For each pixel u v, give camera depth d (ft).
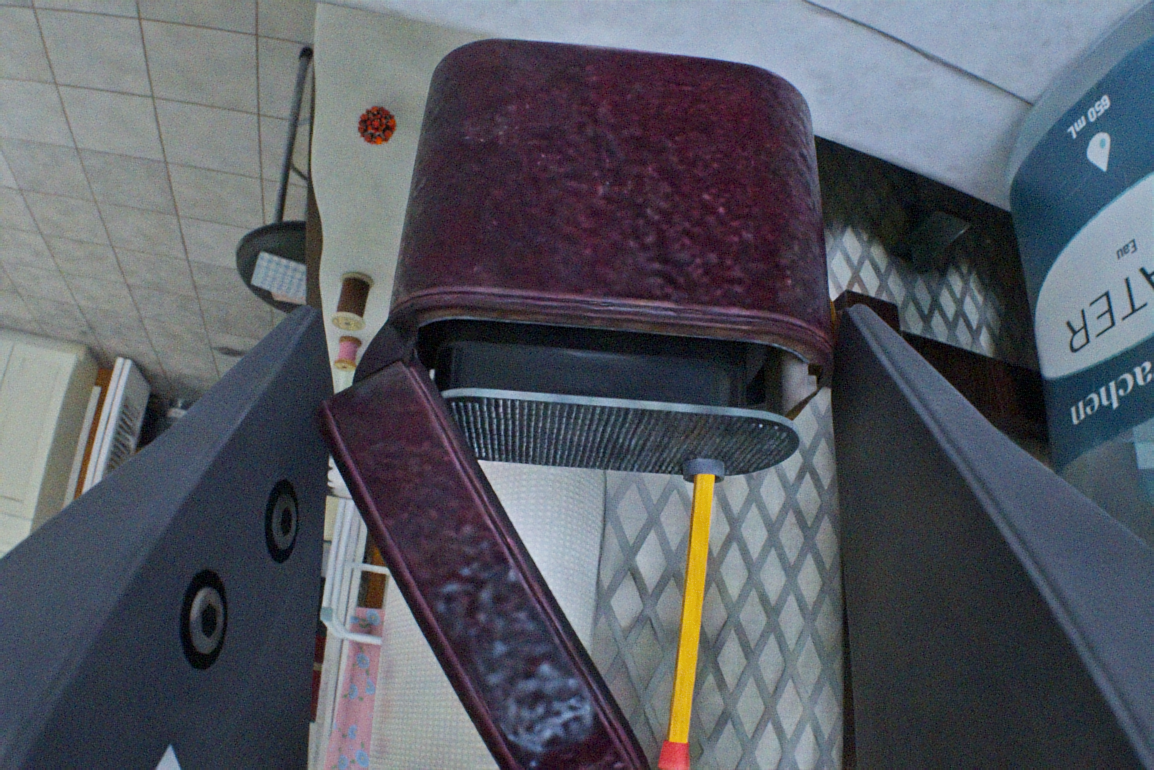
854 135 0.671
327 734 9.159
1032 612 0.168
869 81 0.607
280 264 4.384
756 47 0.592
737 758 0.661
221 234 6.973
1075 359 0.511
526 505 0.549
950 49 0.554
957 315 0.936
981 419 0.226
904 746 0.235
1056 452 0.537
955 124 0.635
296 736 0.267
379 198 2.041
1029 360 0.960
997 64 0.557
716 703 0.675
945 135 0.650
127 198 6.456
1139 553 0.171
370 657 5.764
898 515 0.248
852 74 0.603
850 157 0.984
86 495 0.194
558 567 0.534
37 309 8.726
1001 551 0.184
